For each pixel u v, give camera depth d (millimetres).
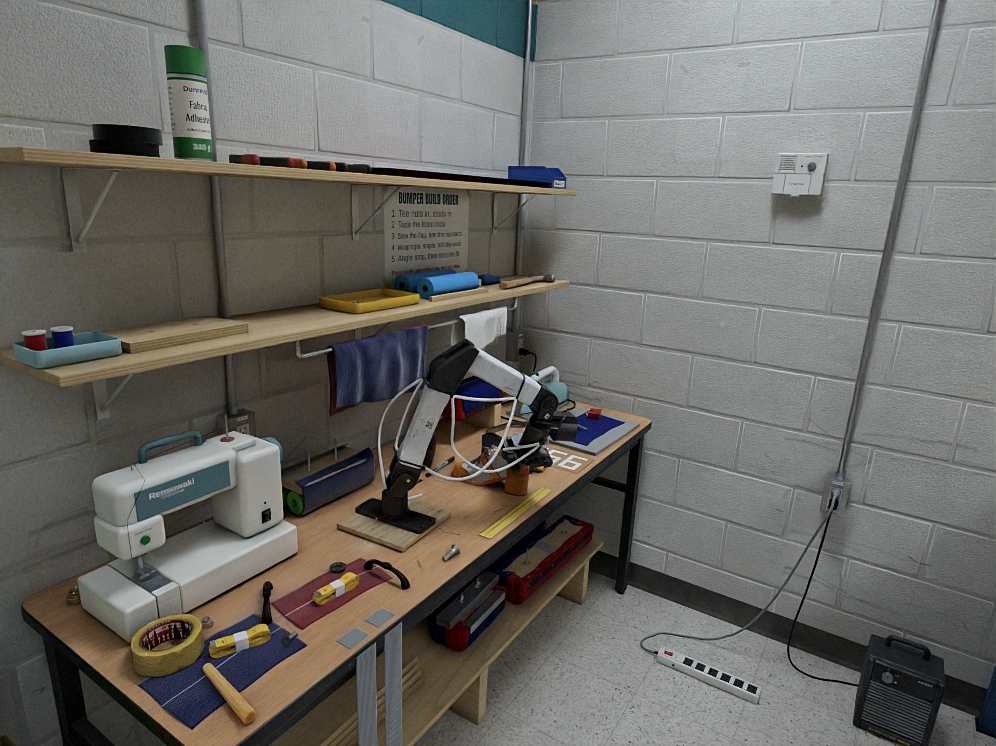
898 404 1903
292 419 1661
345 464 1612
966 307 1762
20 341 1107
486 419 2141
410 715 1595
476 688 1808
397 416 2027
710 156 2048
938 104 1702
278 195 1498
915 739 1804
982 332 1755
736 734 1849
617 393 2413
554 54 2265
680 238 2158
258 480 1264
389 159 1788
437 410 1426
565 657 2131
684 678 2060
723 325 2139
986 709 1878
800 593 2187
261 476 1268
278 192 1497
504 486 1722
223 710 945
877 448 1961
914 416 1887
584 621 2318
